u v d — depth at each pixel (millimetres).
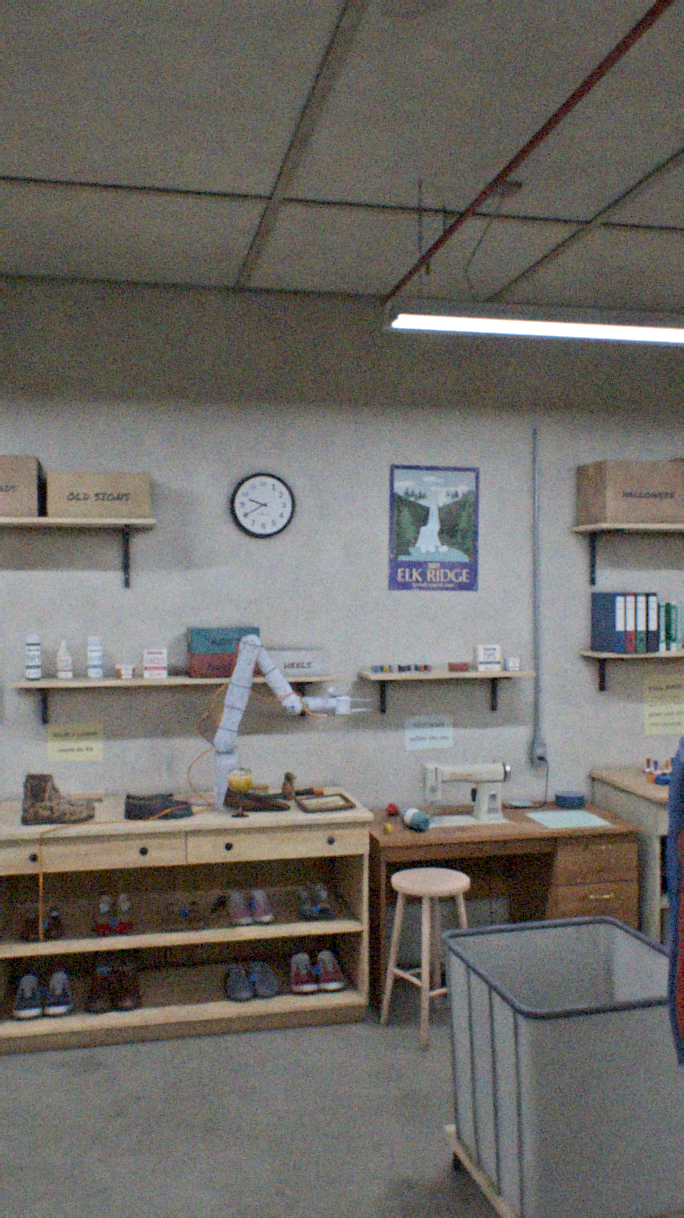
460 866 4980
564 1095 2654
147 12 2478
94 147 3236
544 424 5080
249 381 4773
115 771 4659
